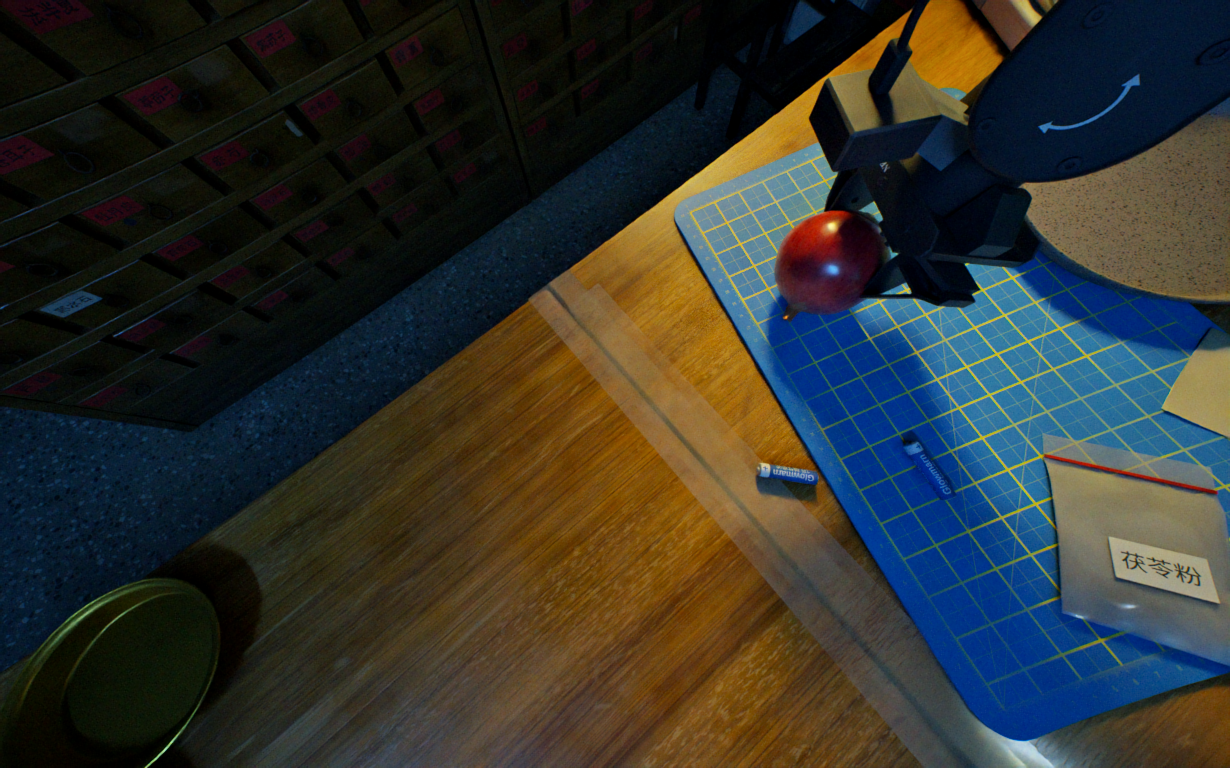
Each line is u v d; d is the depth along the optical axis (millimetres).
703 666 314
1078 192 393
